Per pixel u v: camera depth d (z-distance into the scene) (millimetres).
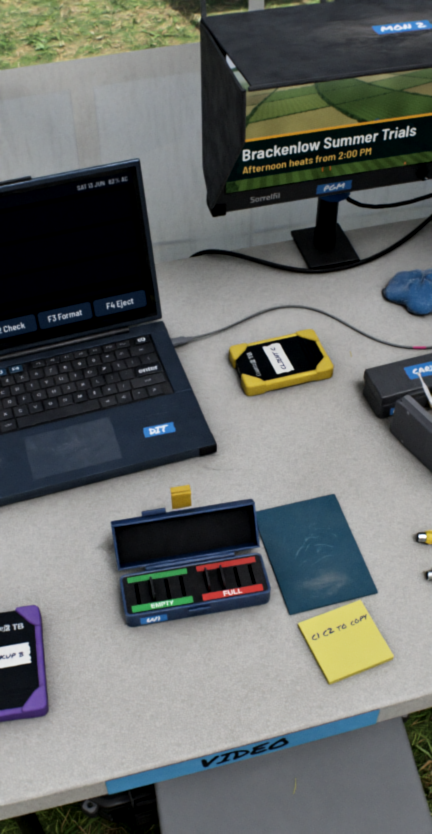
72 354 1295
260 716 968
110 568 1090
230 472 1183
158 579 1051
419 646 1019
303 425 1233
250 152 1184
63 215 1223
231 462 1193
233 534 1078
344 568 1084
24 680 977
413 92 1181
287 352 1298
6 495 1135
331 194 1268
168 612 1028
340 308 1384
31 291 1257
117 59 1295
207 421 1239
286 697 982
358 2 1088
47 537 1119
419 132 1228
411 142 1237
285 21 1055
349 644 1014
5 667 987
